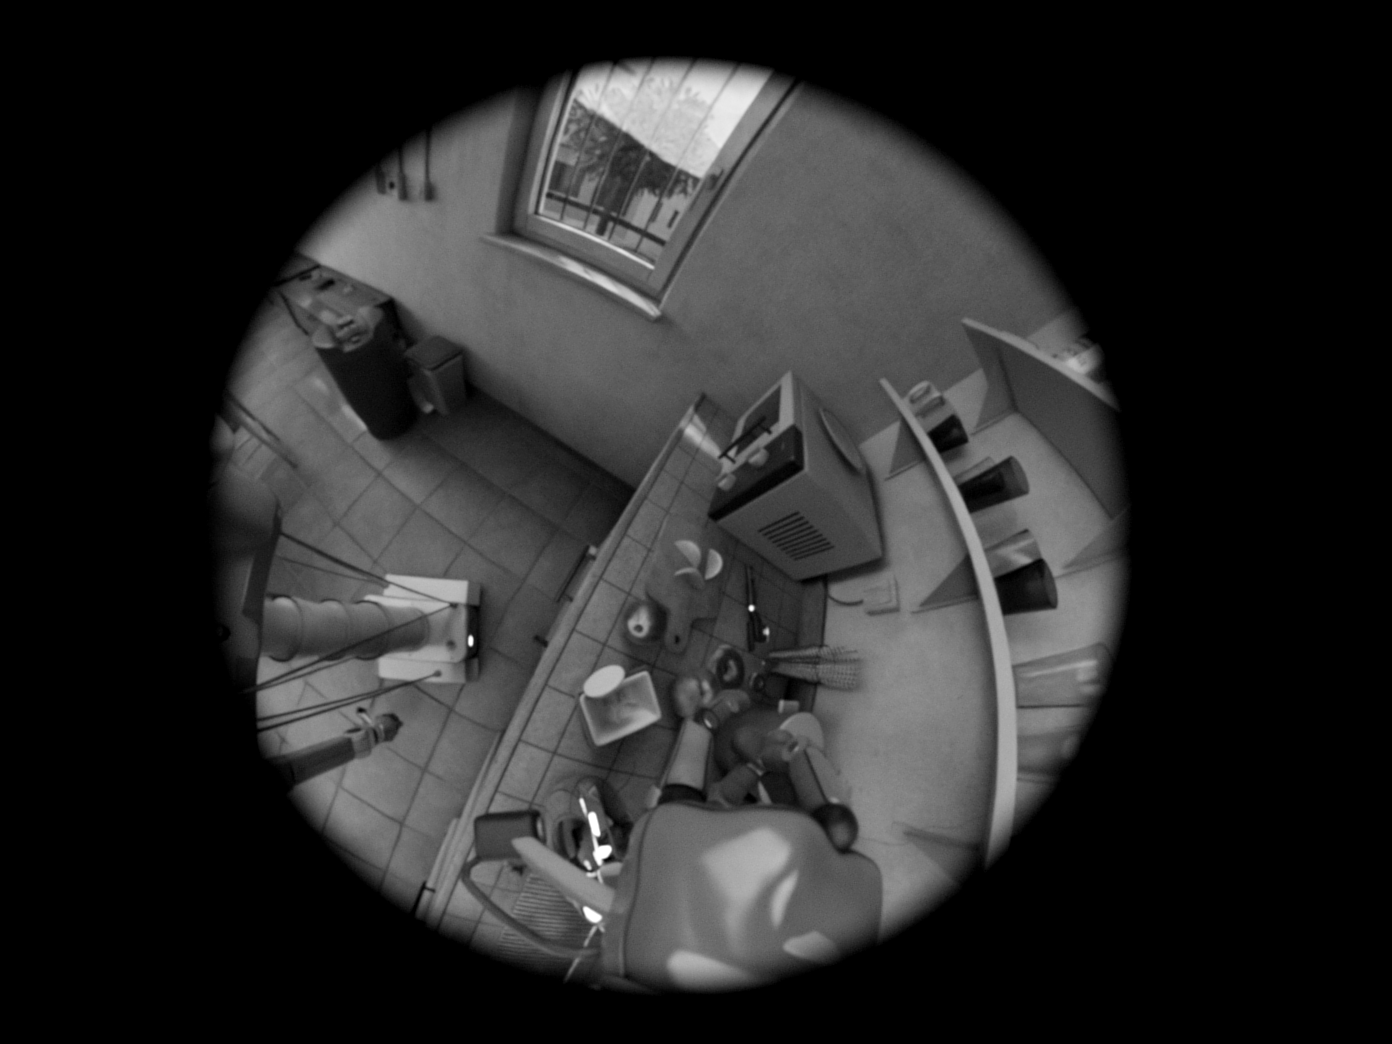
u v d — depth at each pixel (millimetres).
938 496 411
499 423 1295
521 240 514
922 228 195
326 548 601
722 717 101
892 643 373
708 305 597
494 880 126
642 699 348
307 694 347
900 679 318
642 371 866
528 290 668
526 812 53
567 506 1343
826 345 559
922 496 455
